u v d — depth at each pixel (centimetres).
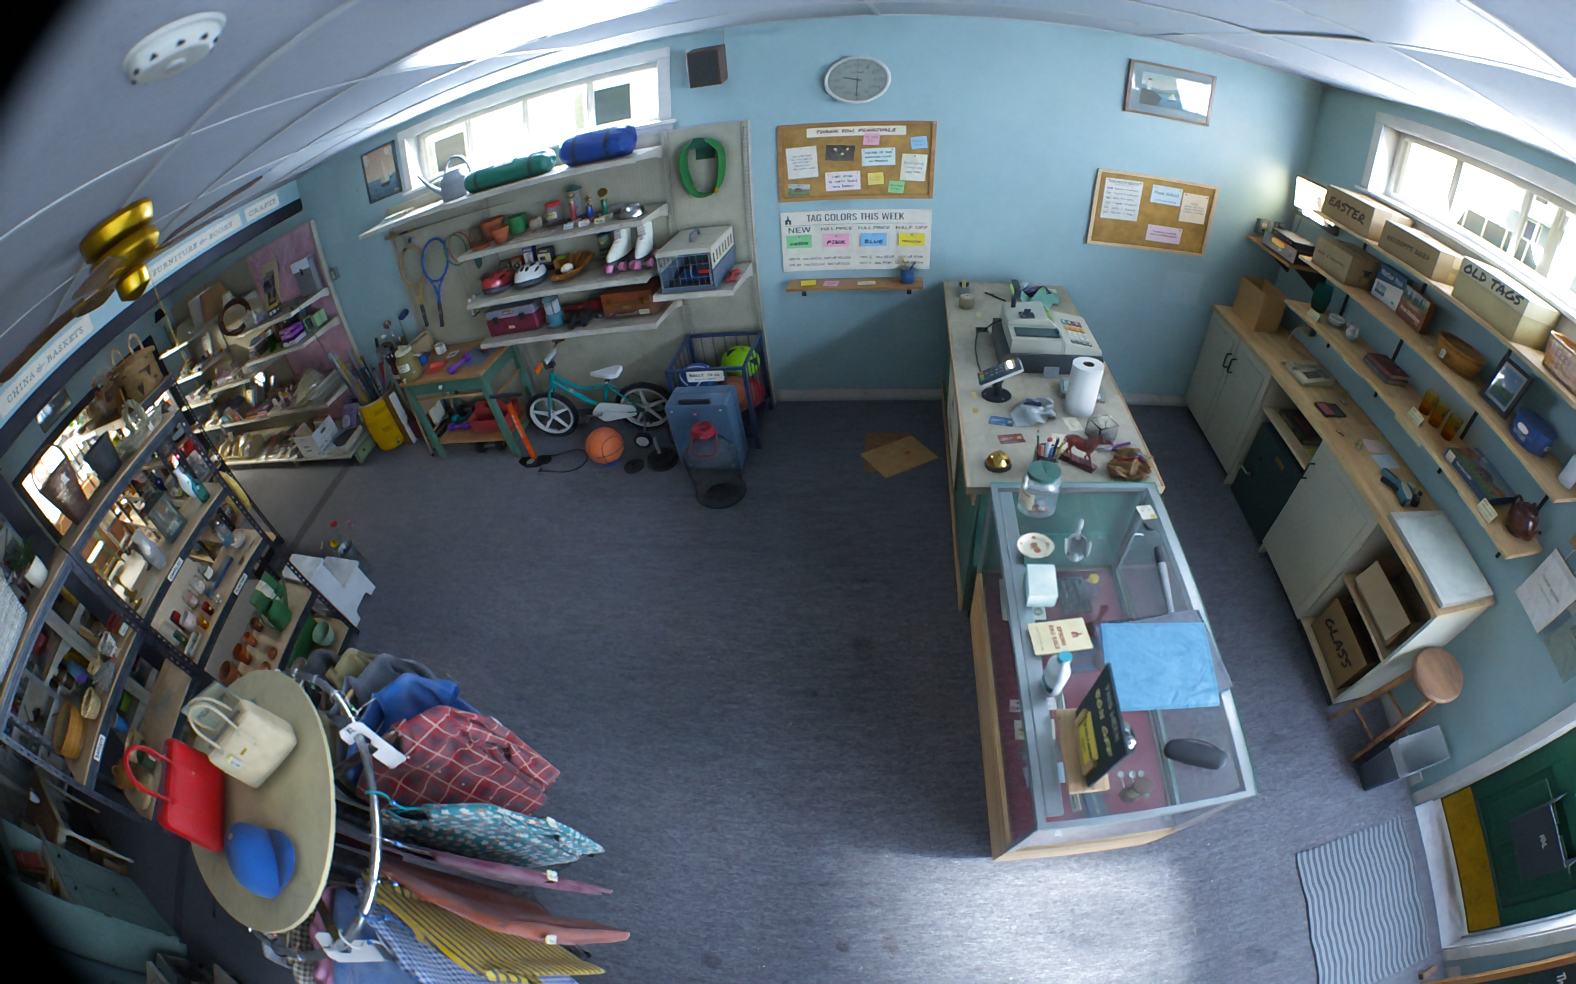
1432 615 161.9
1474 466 165.0
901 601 268.8
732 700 223.2
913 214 291.3
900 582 277.0
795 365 362.0
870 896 162.6
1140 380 383.0
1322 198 245.5
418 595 236.6
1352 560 218.3
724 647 242.8
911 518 308.3
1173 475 343.5
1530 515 136.5
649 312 285.3
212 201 66.9
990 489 193.1
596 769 187.9
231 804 33.6
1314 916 142.2
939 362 367.1
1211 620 264.8
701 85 210.0
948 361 333.9
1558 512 133.6
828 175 270.1
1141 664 143.1
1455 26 41.3
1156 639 149.0
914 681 237.5
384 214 218.9
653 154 231.7
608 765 190.5
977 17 202.4
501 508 293.5
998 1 147.2
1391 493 208.3
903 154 264.1
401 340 291.0
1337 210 214.2
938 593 273.3
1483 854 130.1
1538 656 133.7
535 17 74.2
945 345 358.0
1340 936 131.4
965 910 159.8
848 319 340.3
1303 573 251.8
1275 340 304.7
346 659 97.7
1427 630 169.7
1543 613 131.7
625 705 213.9
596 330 277.7
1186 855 175.1
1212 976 128.7
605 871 152.5
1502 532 145.5
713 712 217.7
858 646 249.1
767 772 199.9
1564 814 99.0
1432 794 166.9
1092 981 133.2
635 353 337.9
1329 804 185.0
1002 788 161.0
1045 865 175.2
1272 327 309.6
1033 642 147.5
